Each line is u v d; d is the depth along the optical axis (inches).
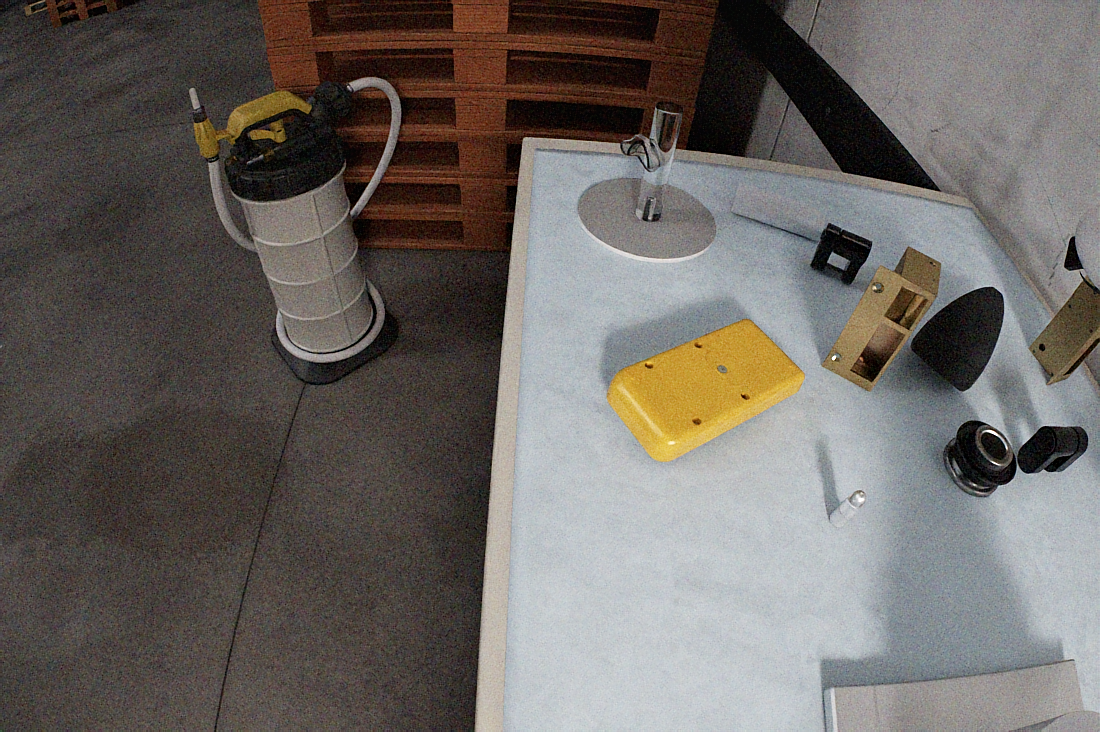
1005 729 9.84
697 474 14.60
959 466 14.66
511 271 19.13
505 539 13.15
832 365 17.07
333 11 60.16
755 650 11.73
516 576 12.59
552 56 65.36
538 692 10.97
